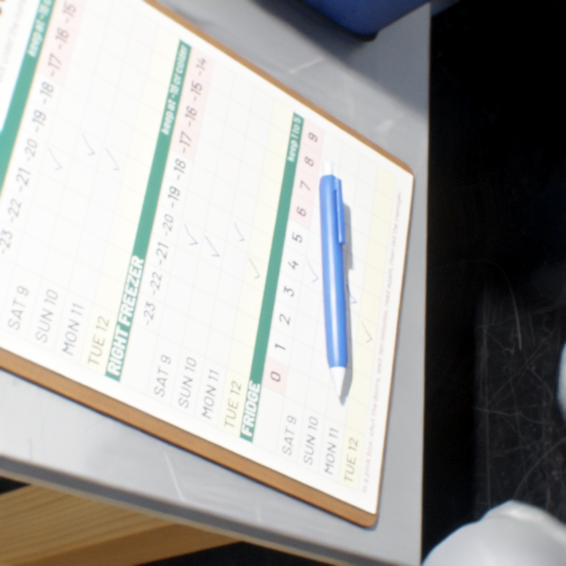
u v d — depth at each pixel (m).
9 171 0.609
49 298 0.604
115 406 0.614
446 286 1.059
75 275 0.617
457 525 0.970
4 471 0.597
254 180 0.711
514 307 0.995
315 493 0.680
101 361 0.614
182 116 0.689
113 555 0.866
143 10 0.692
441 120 1.128
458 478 0.984
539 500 0.919
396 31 0.837
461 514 0.971
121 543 0.835
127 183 0.653
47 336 0.598
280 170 0.726
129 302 0.634
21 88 0.626
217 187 0.692
